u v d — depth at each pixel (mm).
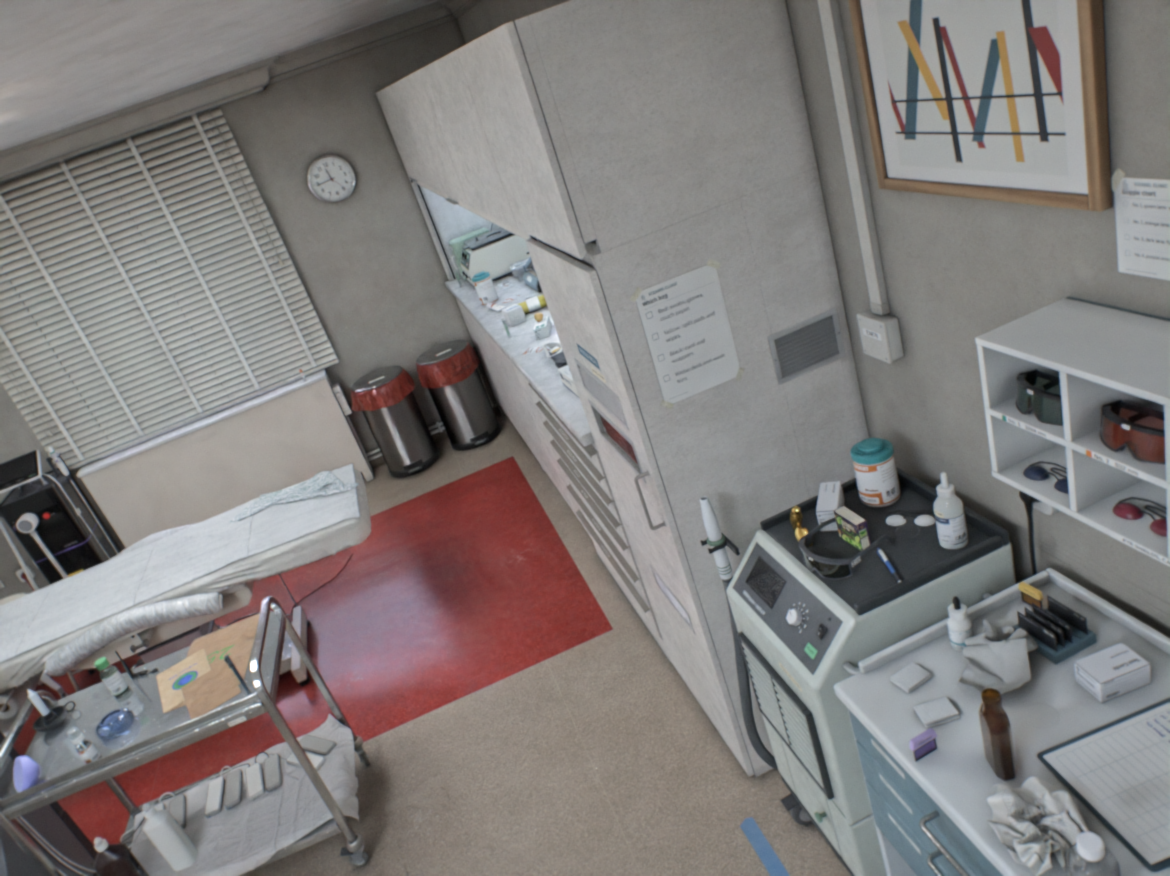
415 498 5129
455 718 3258
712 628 2345
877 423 2204
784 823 2417
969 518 1834
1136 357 1185
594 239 1886
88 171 4748
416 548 4566
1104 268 1323
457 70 2354
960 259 1635
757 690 2154
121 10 2159
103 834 3316
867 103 1671
